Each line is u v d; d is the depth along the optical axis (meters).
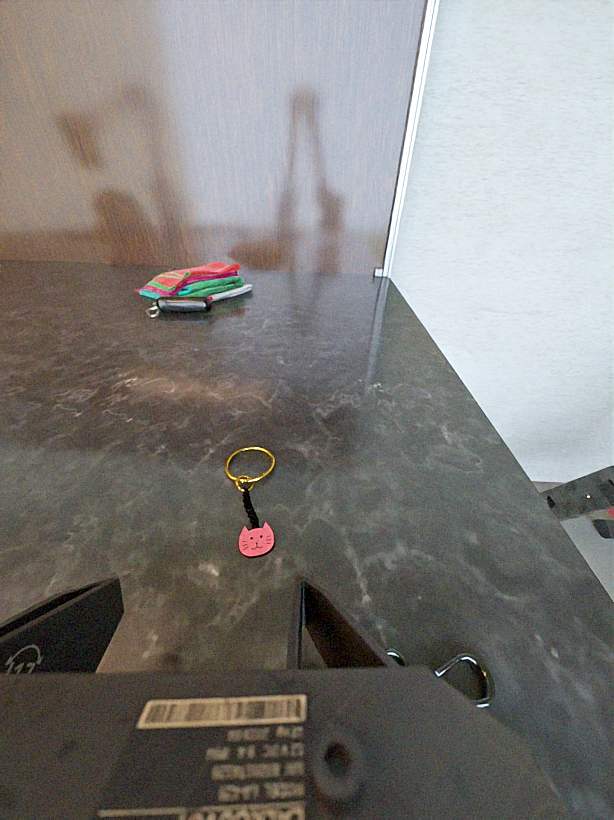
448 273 0.761
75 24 0.496
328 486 0.178
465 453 0.206
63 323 0.388
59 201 0.671
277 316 0.437
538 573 0.138
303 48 0.497
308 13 0.472
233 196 0.642
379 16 0.468
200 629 0.116
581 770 0.088
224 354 0.324
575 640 0.117
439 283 0.778
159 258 0.736
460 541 0.151
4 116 0.581
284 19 0.478
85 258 0.748
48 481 0.174
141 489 0.171
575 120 0.565
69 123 0.582
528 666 0.109
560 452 1.127
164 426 0.219
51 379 0.270
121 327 0.382
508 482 0.185
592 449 1.105
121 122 0.576
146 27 0.494
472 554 0.145
